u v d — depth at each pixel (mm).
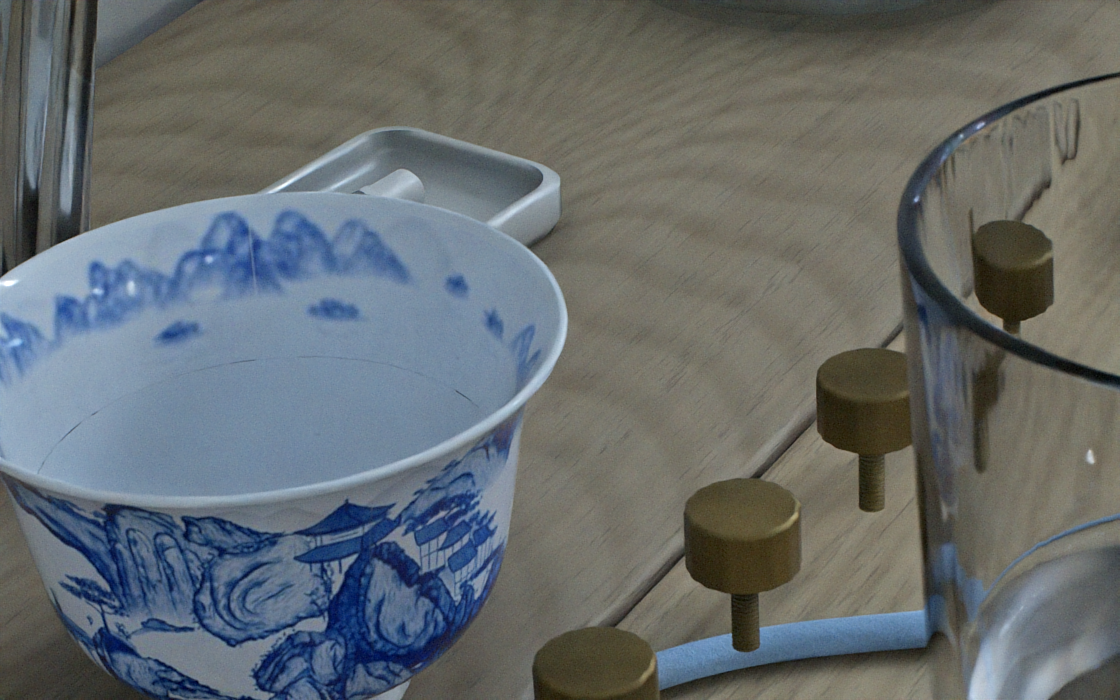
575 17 652
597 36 643
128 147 616
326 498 402
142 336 465
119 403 466
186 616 419
